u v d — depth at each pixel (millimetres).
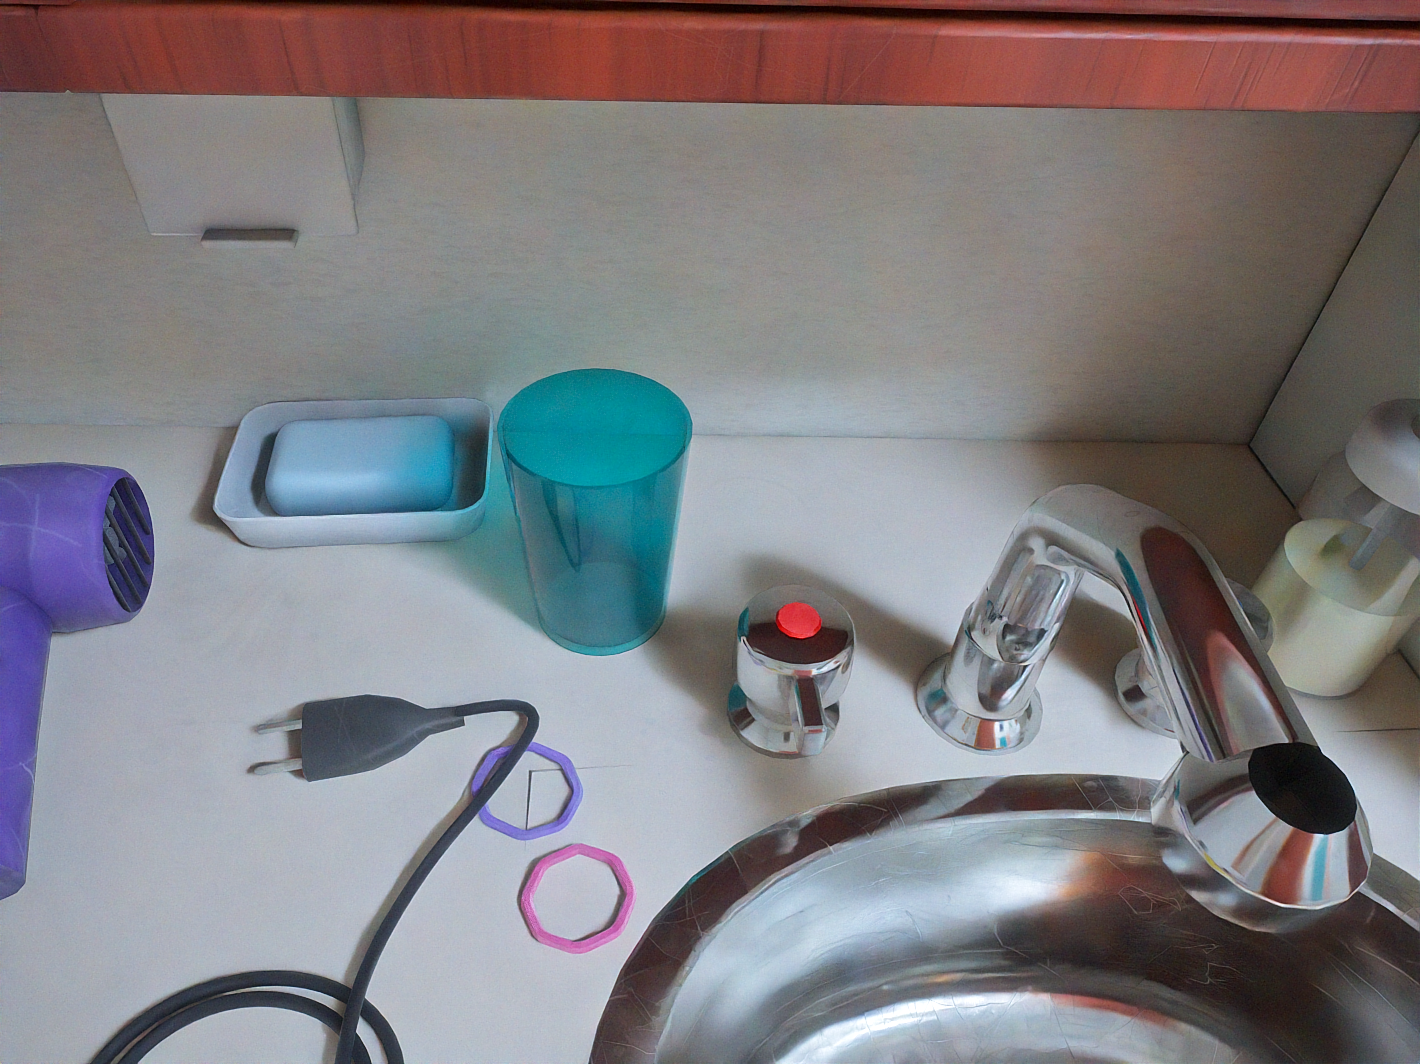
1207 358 537
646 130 442
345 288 490
